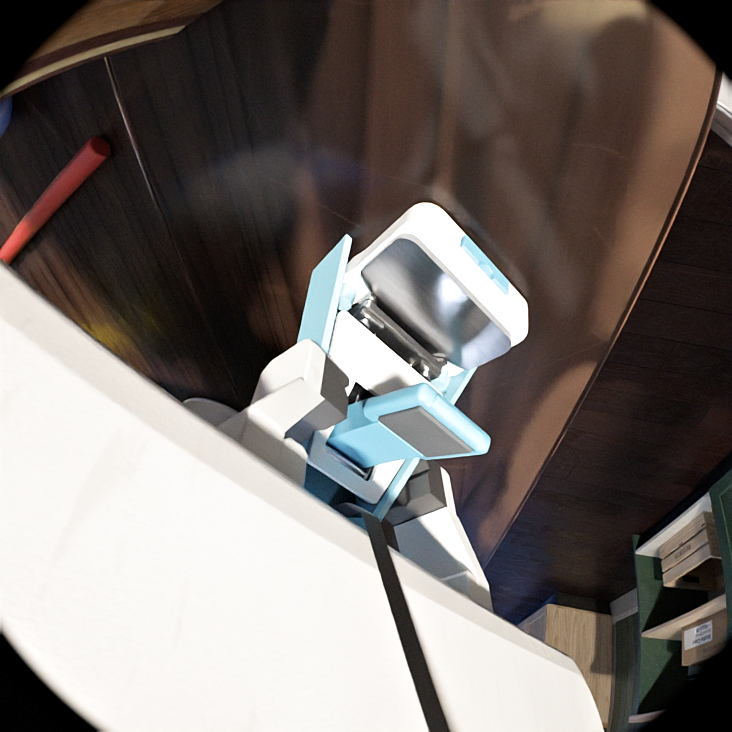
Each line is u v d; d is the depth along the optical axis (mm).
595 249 109
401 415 82
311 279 140
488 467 202
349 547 53
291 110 105
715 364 1123
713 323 1034
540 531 2188
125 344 217
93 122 122
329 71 95
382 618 51
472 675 62
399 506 111
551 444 175
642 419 1374
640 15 67
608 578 2433
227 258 150
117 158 130
